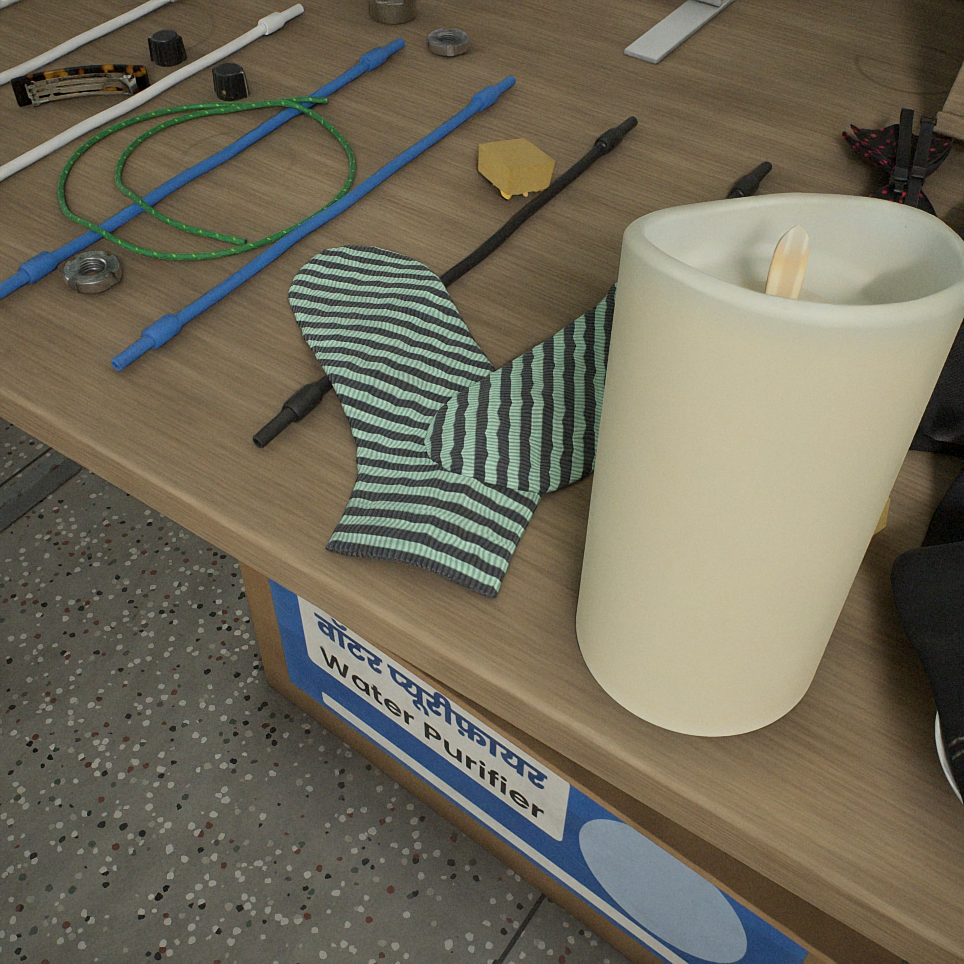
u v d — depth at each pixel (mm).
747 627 330
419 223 583
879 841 353
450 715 1006
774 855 355
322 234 575
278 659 1211
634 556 330
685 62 709
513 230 573
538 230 580
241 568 1123
